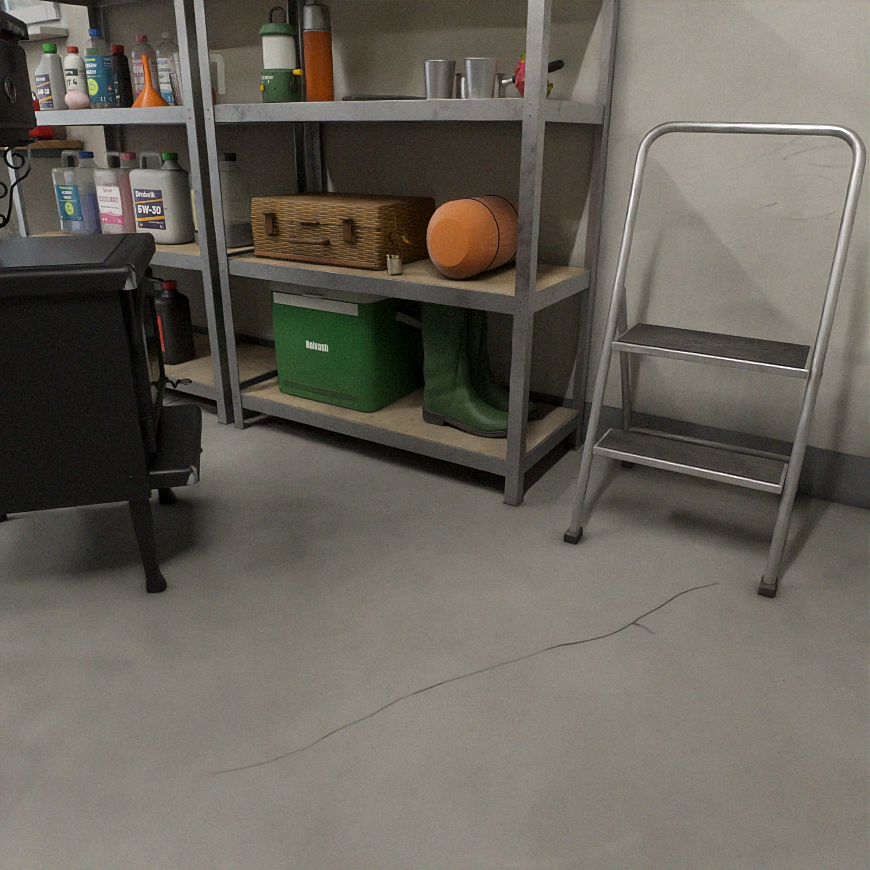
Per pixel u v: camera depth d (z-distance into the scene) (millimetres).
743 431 1957
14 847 953
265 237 2093
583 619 1430
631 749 1125
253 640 1363
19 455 1319
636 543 1695
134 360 1359
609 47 1792
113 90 2327
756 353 1532
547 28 1452
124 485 1395
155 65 2447
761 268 1800
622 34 1787
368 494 1914
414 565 1604
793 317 1798
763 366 1475
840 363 1775
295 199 2034
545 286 1770
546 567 1600
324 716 1187
